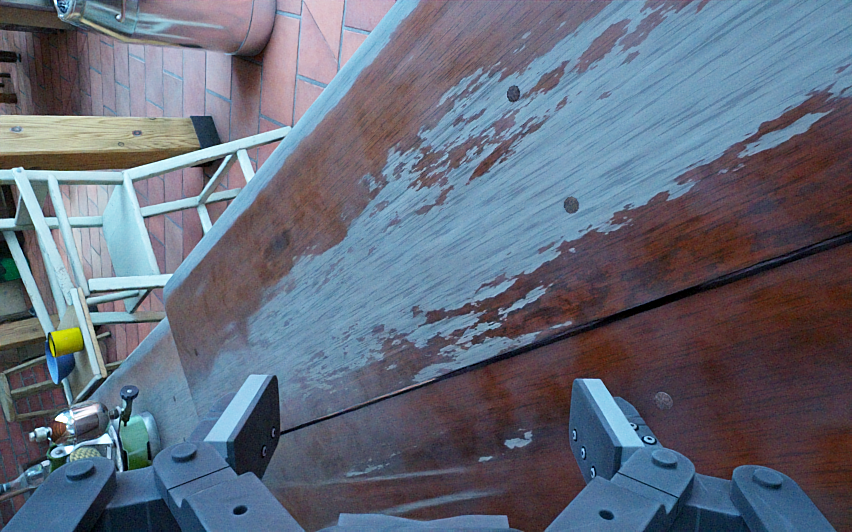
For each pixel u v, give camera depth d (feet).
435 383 1.451
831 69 0.766
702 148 0.899
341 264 1.660
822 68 0.773
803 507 0.343
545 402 1.208
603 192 1.032
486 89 1.182
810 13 0.772
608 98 0.996
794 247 0.831
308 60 5.968
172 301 2.710
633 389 1.056
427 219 1.371
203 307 2.451
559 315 1.145
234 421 0.438
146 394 3.427
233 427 0.429
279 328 1.994
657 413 1.030
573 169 1.068
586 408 0.487
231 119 7.388
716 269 0.914
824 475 0.854
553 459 1.218
